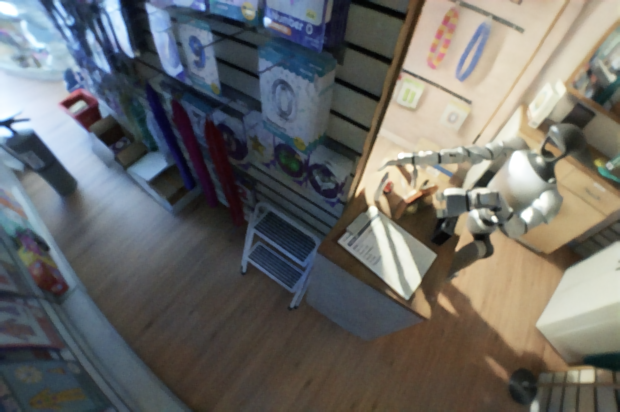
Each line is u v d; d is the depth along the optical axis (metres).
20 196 1.501
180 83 1.072
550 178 0.811
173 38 0.750
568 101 1.431
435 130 2.170
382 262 0.859
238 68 0.820
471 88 1.765
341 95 0.675
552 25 1.147
